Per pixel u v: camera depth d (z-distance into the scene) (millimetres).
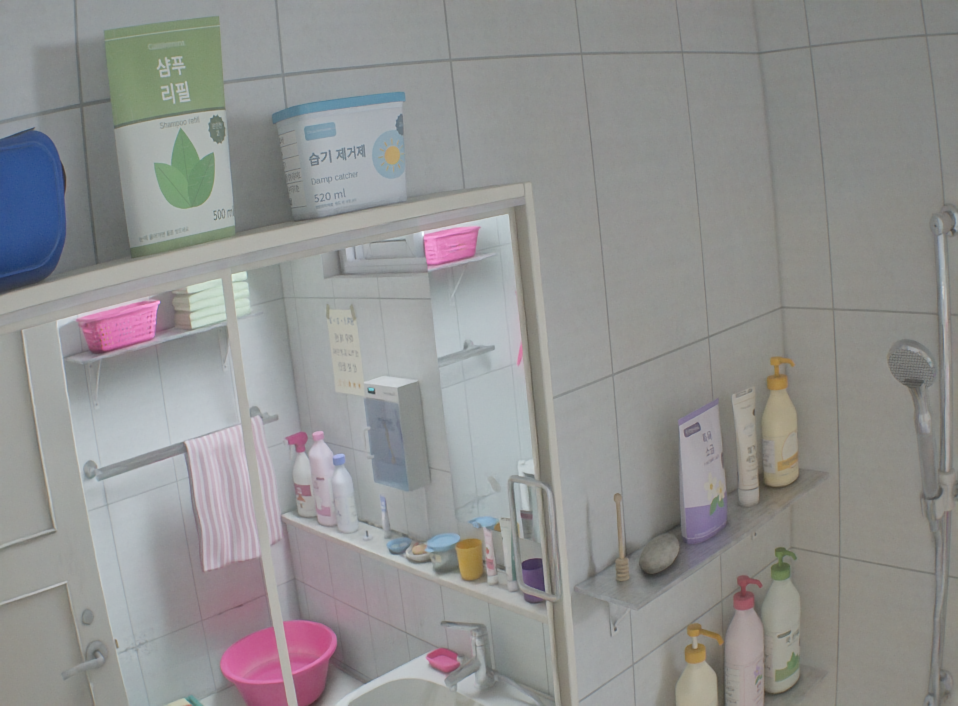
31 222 768
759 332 1698
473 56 1242
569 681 1184
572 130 1365
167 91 875
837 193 1605
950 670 1544
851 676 1736
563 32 1346
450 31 1215
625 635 1493
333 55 1106
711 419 1503
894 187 1510
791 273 1715
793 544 1810
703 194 1571
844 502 1701
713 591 1645
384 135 1013
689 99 1540
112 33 850
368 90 1140
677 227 1528
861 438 1651
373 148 1007
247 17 1029
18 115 865
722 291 1616
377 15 1142
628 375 1464
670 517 1550
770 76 1667
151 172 865
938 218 1380
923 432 1365
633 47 1445
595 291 1409
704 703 1516
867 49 1495
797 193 1673
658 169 1492
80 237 921
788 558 1811
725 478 1648
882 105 1496
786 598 1664
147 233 871
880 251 1557
